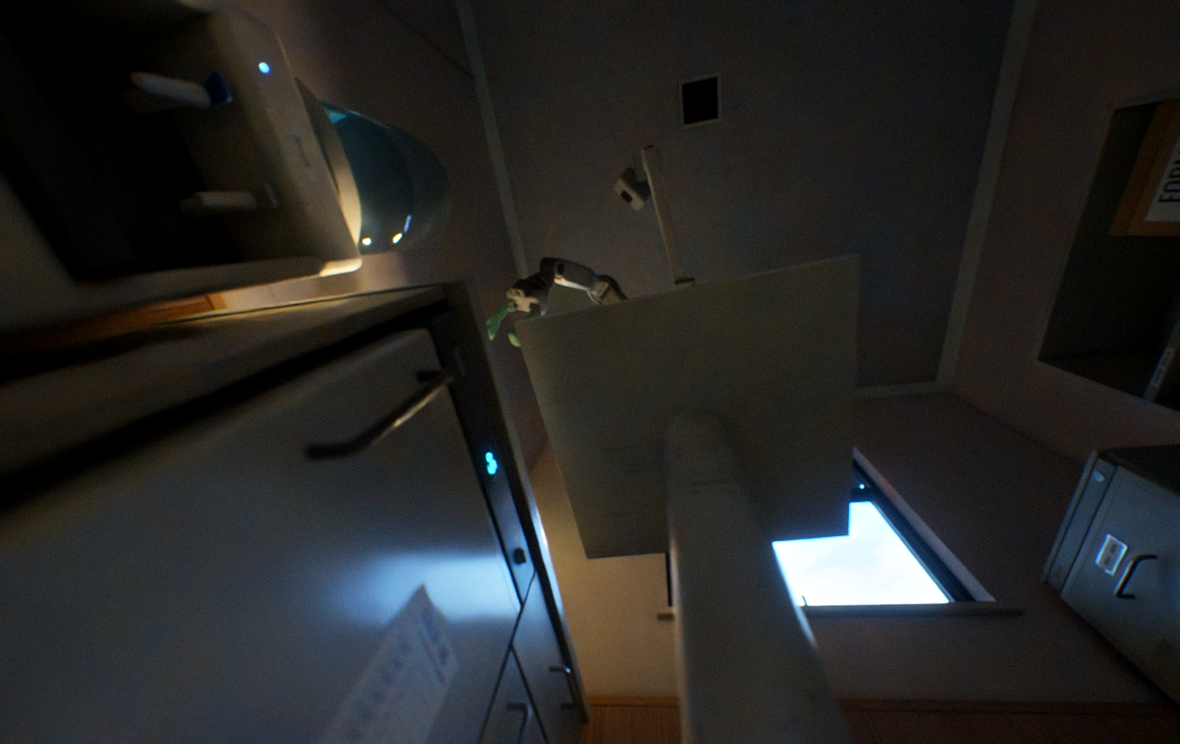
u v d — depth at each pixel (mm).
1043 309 1758
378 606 334
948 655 1086
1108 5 1416
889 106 1888
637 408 646
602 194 2156
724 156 2032
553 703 755
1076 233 1251
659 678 1139
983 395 2132
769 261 2219
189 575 207
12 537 155
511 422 641
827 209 2088
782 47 1834
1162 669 911
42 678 157
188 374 238
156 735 189
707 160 2046
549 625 774
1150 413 1407
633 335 596
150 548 193
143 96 433
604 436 674
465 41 1889
